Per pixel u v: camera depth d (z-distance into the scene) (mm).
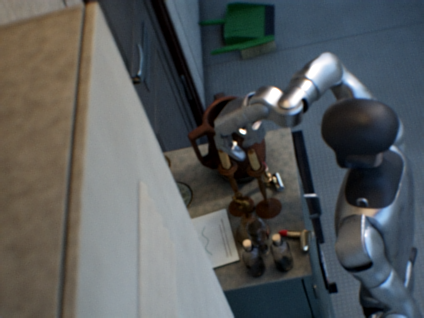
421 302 2751
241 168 1893
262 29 3753
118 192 851
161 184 1061
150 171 1013
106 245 775
